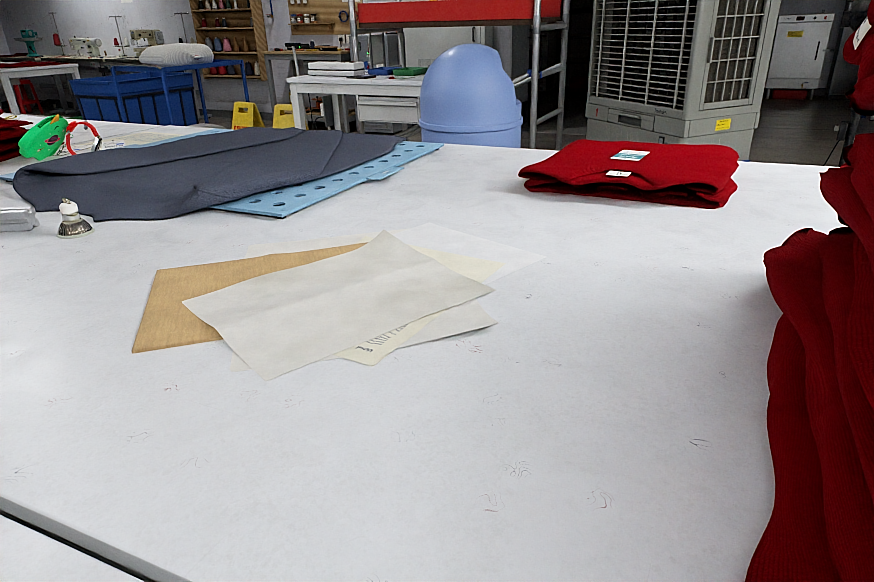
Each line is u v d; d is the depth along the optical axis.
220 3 7.363
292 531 0.378
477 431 0.463
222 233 0.909
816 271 0.572
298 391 0.519
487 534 0.371
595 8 3.650
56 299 0.707
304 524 0.383
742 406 0.483
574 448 0.442
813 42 7.853
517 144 2.757
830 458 0.355
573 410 0.484
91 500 0.408
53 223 0.975
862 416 0.348
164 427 0.479
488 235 0.870
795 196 1.001
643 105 3.433
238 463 0.437
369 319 0.630
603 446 0.443
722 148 1.166
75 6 8.553
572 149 1.192
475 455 0.438
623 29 3.572
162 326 0.630
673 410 0.481
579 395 0.502
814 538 0.337
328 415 0.486
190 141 1.432
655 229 0.873
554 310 0.646
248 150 1.368
